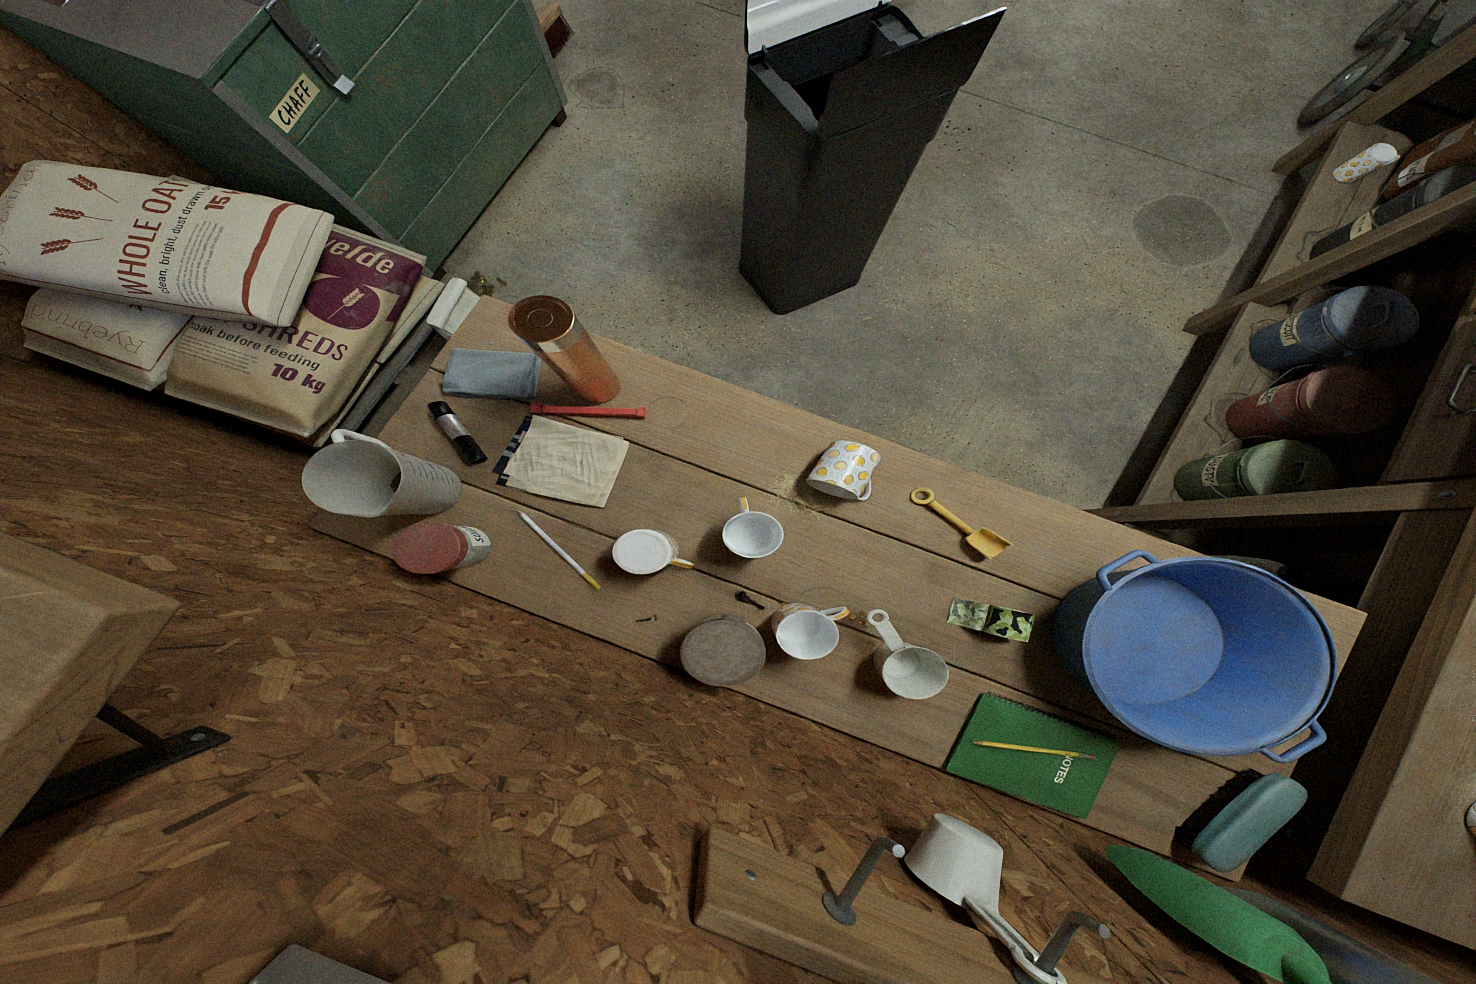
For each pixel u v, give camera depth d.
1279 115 1.672
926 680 0.624
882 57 0.752
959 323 1.568
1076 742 0.639
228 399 1.107
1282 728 0.562
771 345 1.553
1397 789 0.590
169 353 1.127
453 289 1.159
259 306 0.967
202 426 1.201
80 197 0.939
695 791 0.376
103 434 0.778
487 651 0.493
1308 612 0.576
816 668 0.659
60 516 0.441
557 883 0.244
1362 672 0.701
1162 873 0.457
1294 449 1.111
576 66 1.668
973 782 0.655
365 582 0.559
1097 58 1.692
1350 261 1.164
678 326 1.557
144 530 0.478
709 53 1.680
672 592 0.669
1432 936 0.737
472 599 0.641
